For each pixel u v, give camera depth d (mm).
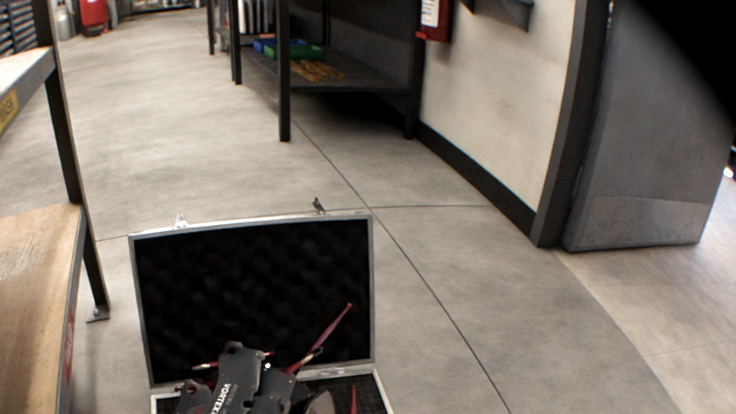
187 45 3845
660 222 1378
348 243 885
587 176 1177
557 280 1286
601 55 886
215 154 1848
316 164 1757
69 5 5180
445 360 1079
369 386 963
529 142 1271
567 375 1042
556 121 1110
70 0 5121
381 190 1613
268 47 2207
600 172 1151
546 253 1381
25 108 2750
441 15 1343
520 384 1028
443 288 1247
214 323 924
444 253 1356
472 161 1620
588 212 1265
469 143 1605
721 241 1635
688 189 1276
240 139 1955
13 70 578
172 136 2025
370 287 917
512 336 1128
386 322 1163
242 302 919
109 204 1609
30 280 818
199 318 930
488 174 1548
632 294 1261
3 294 798
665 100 956
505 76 1250
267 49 2154
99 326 1191
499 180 1500
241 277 896
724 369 1047
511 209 1478
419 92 1824
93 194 1676
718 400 971
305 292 925
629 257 1408
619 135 1052
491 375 1047
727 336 1147
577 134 1083
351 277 922
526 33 1054
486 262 1332
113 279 1313
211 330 934
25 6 2958
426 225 1459
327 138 1951
